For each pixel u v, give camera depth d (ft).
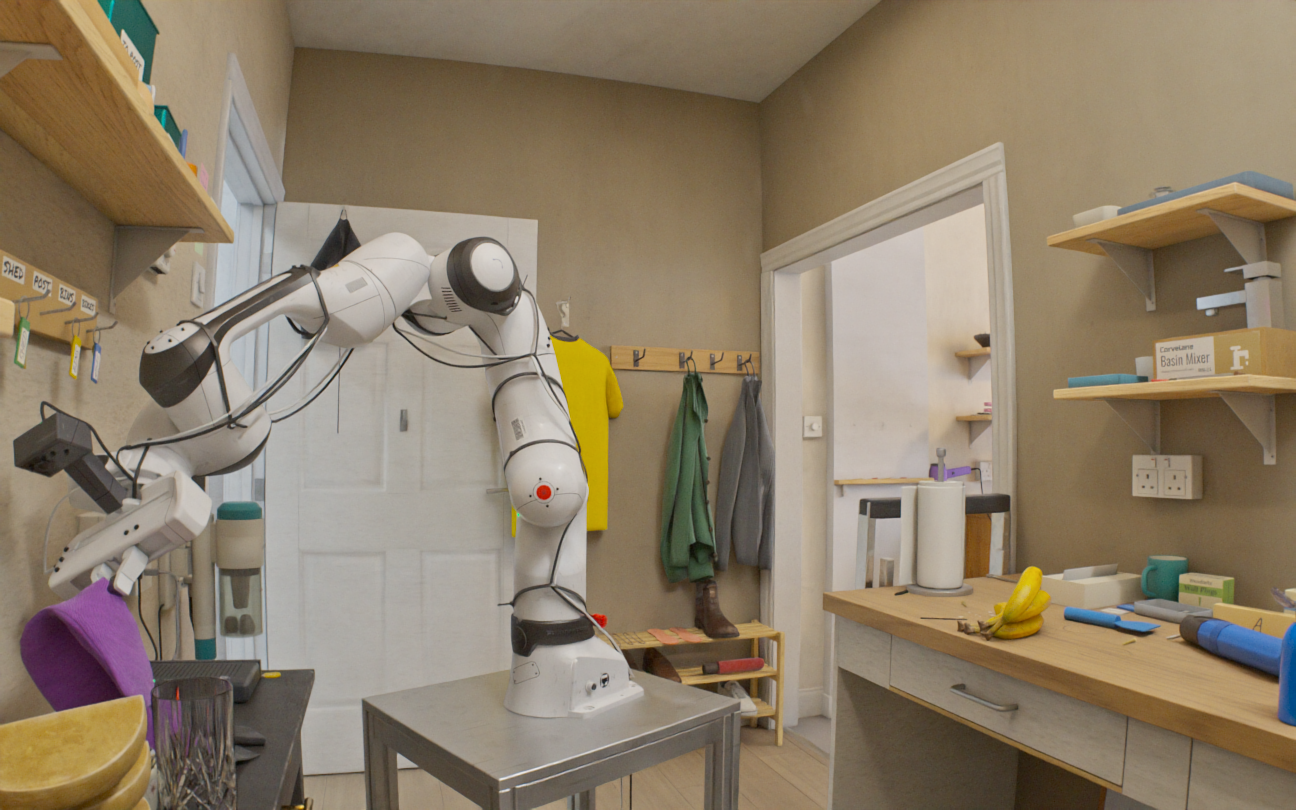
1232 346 3.970
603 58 9.617
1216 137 4.446
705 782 3.932
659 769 8.971
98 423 3.324
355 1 8.033
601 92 10.177
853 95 8.610
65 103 2.096
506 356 3.742
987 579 5.848
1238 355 3.934
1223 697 2.809
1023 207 6.181
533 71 9.897
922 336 11.393
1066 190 5.722
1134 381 4.622
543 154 9.906
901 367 11.252
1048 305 5.943
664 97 10.455
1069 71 5.612
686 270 10.462
